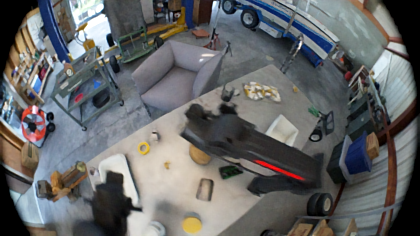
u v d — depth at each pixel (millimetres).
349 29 2459
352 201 884
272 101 890
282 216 1203
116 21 1480
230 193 586
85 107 1444
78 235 71
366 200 606
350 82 3221
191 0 2265
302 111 897
